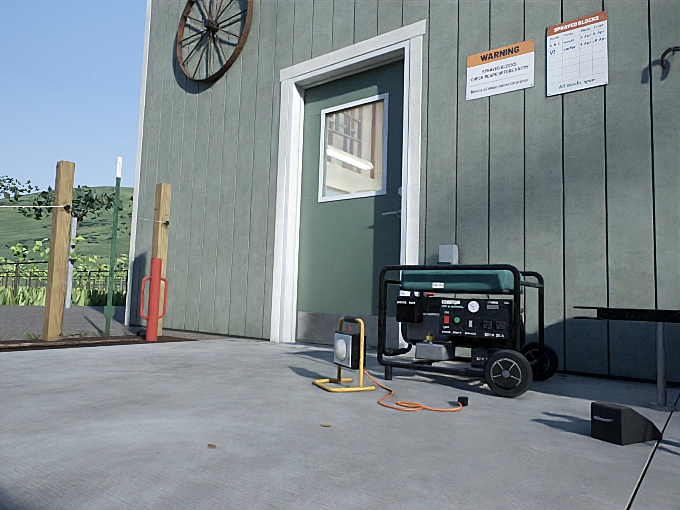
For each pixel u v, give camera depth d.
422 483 0.967
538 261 2.690
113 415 1.418
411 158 3.225
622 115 2.505
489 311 1.990
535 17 2.820
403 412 1.573
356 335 1.933
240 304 4.106
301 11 3.977
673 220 2.334
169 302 4.713
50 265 3.402
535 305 2.679
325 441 1.229
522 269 2.738
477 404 1.732
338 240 3.699
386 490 0.926
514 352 1.867
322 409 1.578
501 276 2.026
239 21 4.448
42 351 2.806
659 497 0.935
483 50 2.995
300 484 0.942
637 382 2.343
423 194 3.156
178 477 0.958
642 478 1.062
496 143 2.893
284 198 3.899
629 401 1.877
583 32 2.648
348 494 0.901
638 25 2.497
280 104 4.029
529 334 2.685
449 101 3.103
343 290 3.629
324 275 3.751
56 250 3.390
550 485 0.979
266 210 4.018
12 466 0.988
